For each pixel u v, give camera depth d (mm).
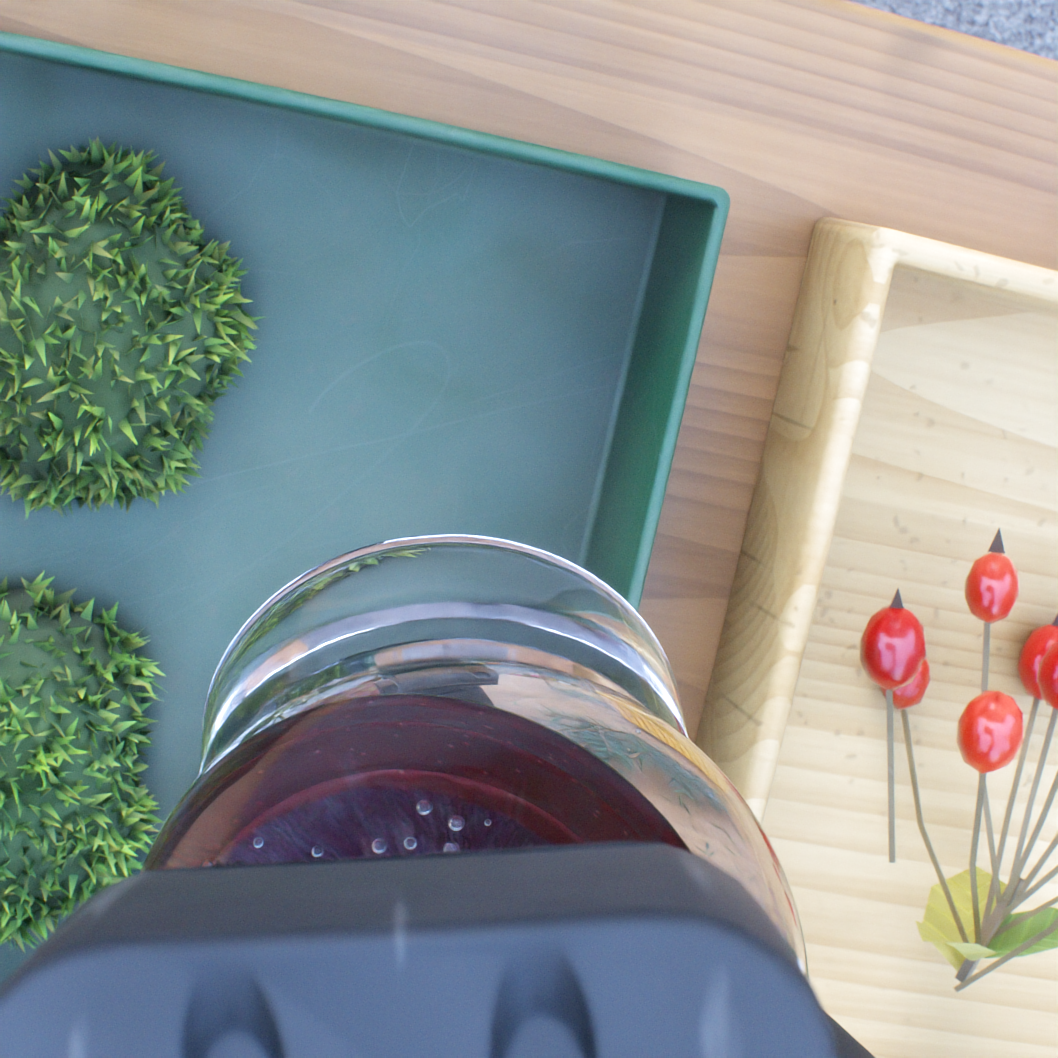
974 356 519
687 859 146
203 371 472
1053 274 489
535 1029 128
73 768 473
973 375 520
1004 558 491
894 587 524
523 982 127
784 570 494
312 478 493
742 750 498
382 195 486
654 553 516
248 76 479
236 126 477
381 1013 126
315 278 486
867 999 541
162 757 496
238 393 487
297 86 481
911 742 523
